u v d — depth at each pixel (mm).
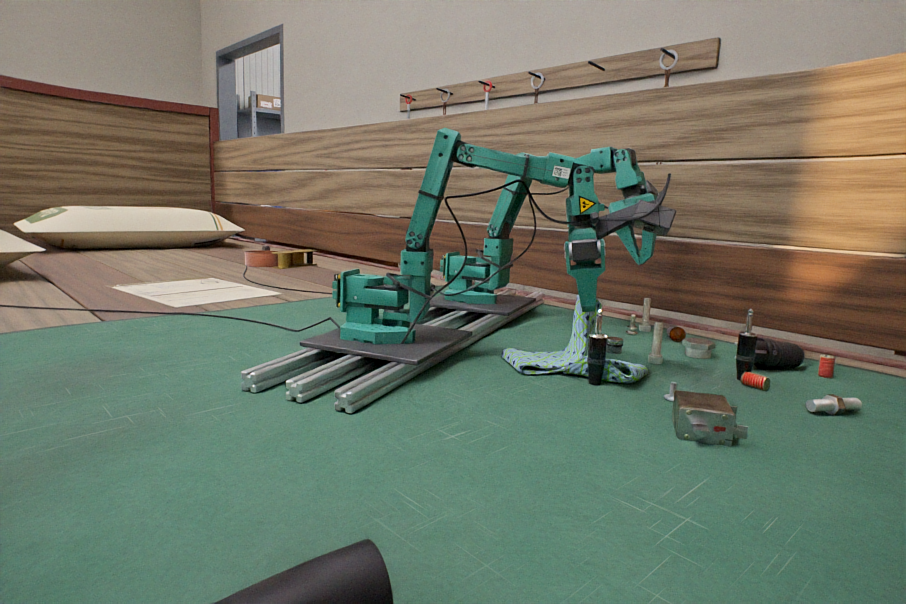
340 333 684
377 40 3392
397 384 596
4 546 327
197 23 5320
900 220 754
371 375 570
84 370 622
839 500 405
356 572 248
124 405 527
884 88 758
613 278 1067
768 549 342
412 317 679
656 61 2127
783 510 387
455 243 1377
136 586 292
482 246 1311
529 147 1188
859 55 1705
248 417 509
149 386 579
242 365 658
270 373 582
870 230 776
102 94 2145
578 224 655
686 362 740
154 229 1814
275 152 2024
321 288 1213
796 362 714
